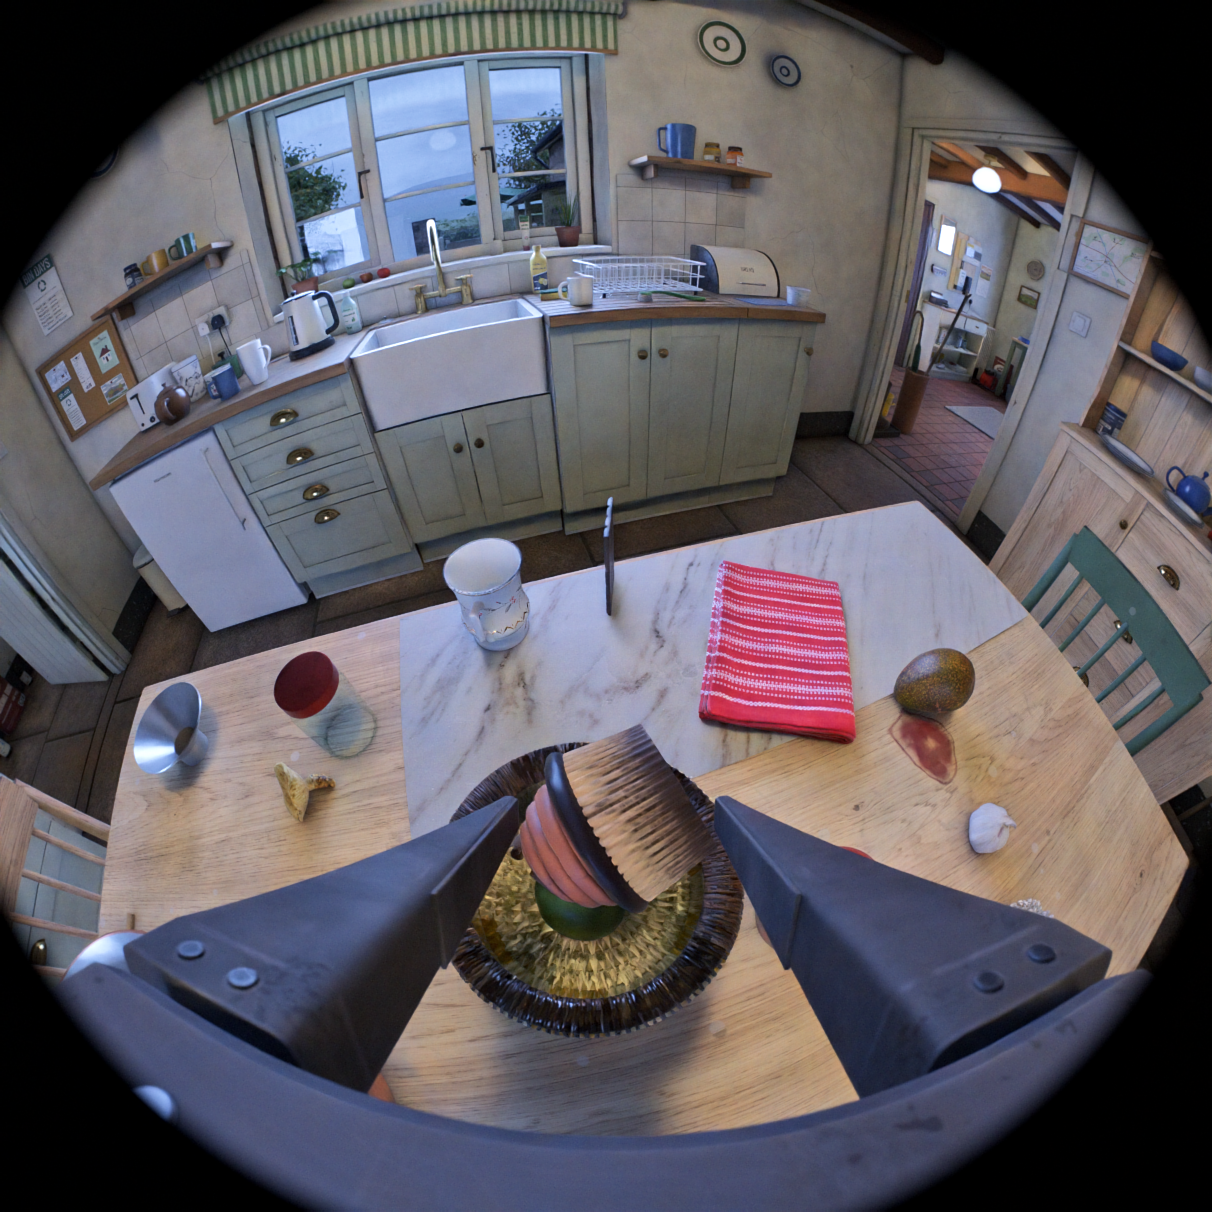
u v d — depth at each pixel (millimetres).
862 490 2062
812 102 967
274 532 1330
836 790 373
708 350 1353
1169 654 319
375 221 1250
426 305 1385
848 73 823
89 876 585
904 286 1635
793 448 2351
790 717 406
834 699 419
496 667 487
